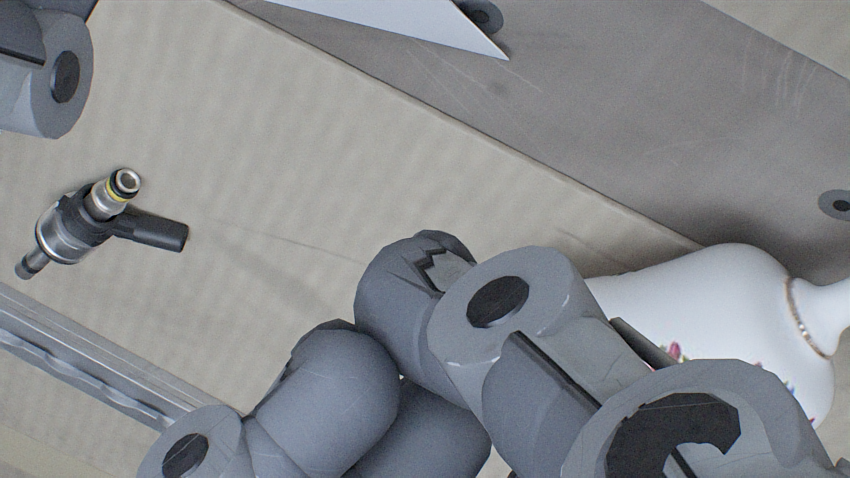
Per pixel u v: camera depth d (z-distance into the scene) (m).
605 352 0.142
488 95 0.363
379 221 0.421
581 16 0.330
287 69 0.377
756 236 0.372
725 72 0.329
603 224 0.385
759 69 0.324
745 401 0.119
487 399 0.145
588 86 0.348
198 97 0.401
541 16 0.334
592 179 0.376
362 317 0.172
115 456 0.645
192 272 0.484
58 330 0.541
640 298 0.354
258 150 0.412
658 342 0.345
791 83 0.324
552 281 0.150
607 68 0.341
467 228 0.408
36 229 0.463
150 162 0.437
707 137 0.348
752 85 0.329
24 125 0.182
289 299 0.476
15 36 0.171
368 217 0.421
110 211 0.446
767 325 0.339
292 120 0.395
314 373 0.161
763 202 0.361
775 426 0.116
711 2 0.309
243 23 0.368
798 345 0.342
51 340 0.541
